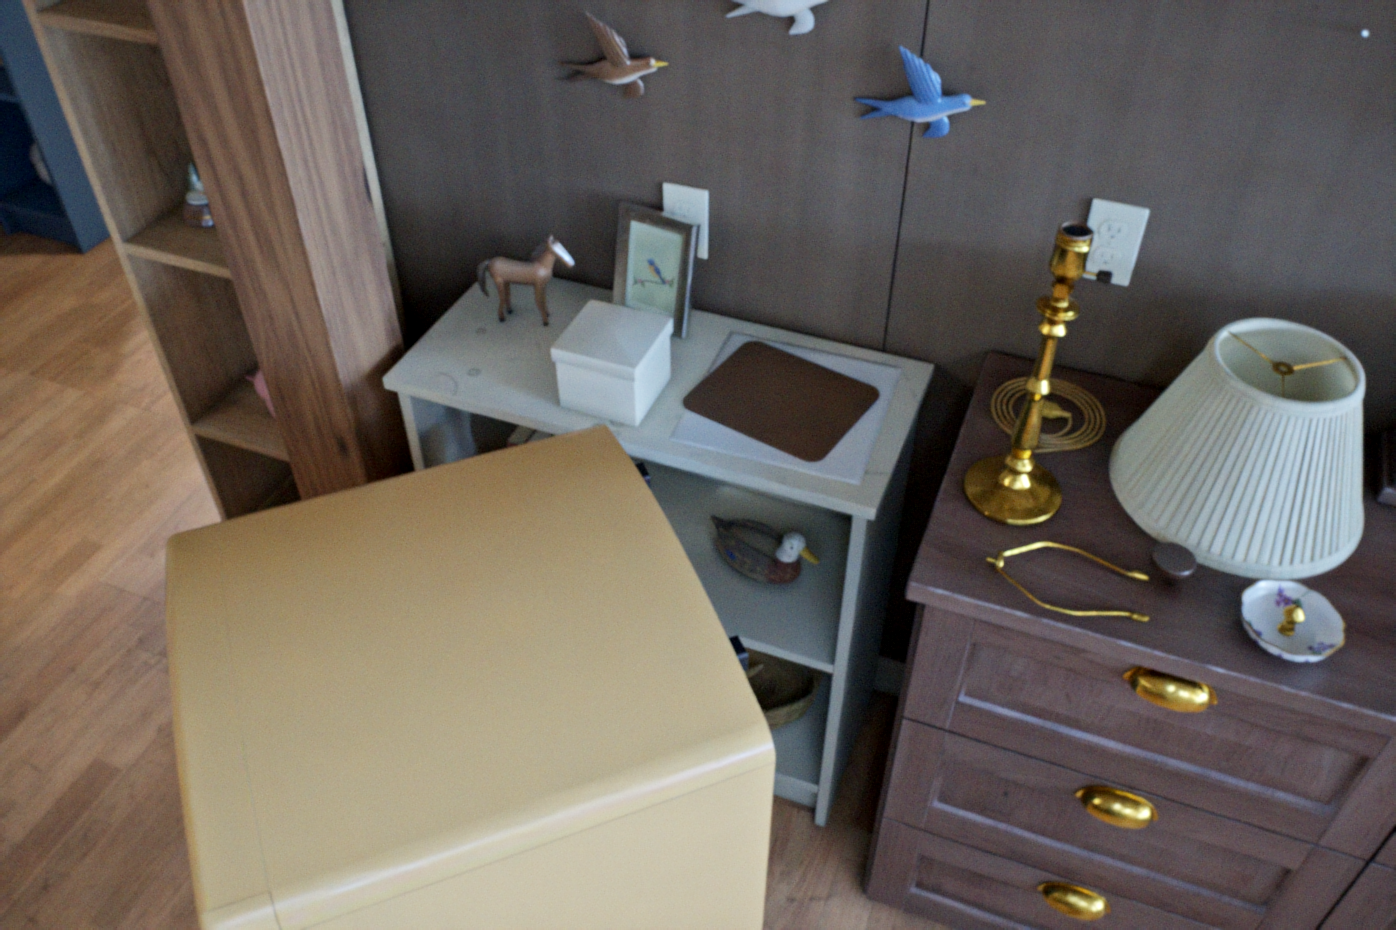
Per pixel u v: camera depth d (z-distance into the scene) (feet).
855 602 5.312
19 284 10.819
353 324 5.355
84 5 5.161
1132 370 5.248
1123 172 4.687
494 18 5.328
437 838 3.475
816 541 6.293
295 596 4.064
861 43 4.757
